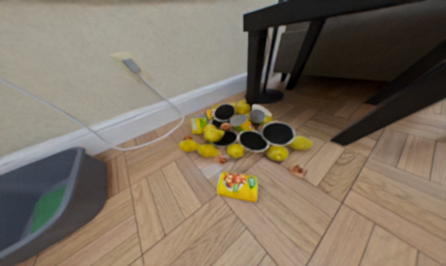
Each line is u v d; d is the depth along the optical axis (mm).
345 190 280
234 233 246
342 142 369
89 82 367
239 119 419
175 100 580
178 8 379
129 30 346
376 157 333
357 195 269
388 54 453
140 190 351
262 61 399
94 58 341
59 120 383
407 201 249
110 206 325
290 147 401
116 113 471
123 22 330
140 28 357
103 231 281
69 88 350
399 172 295
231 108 488
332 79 809
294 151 386
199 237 248
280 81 910
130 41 362
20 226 303
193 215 282
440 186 261
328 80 805
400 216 232
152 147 499
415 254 194
